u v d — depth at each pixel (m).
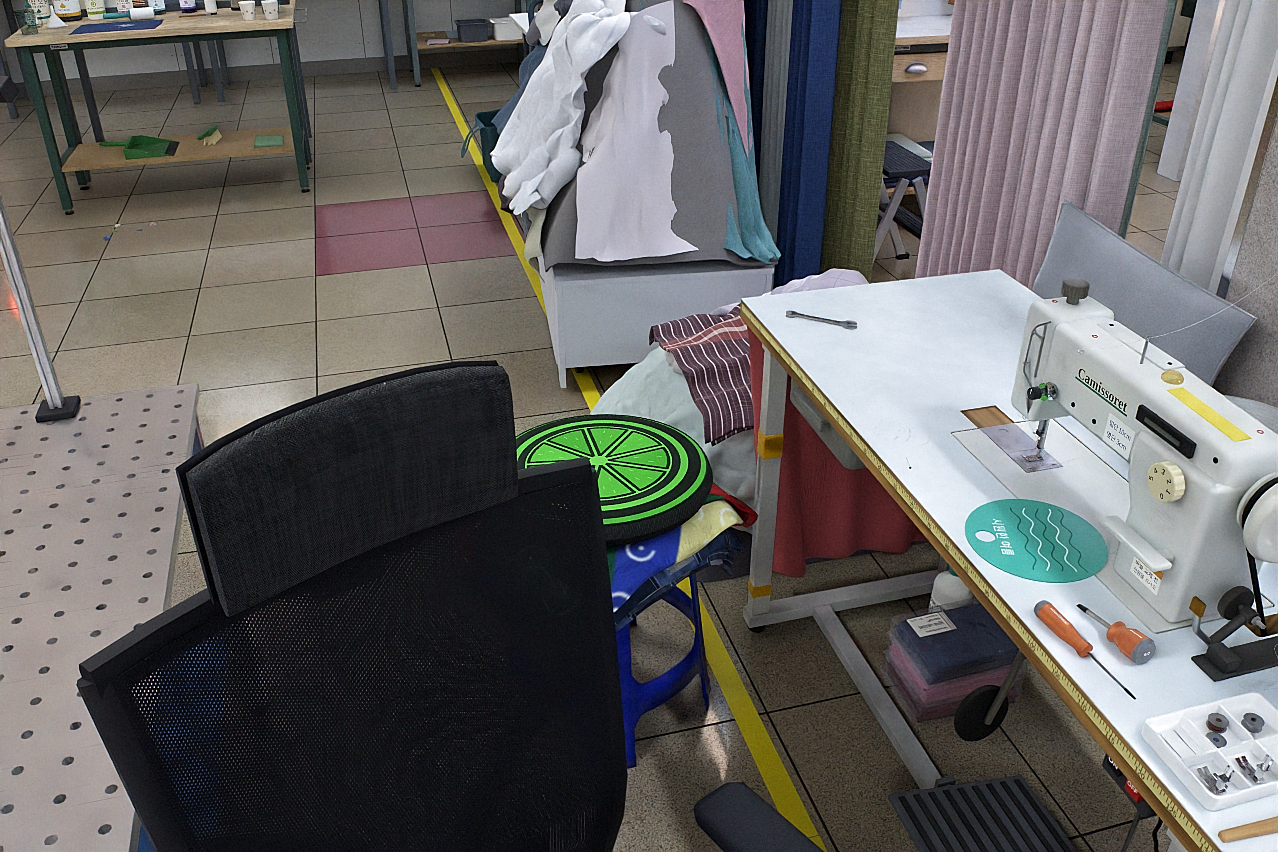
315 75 7.271
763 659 2.270
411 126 6.072
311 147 5.712
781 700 2.165
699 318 2.771
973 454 1.567
